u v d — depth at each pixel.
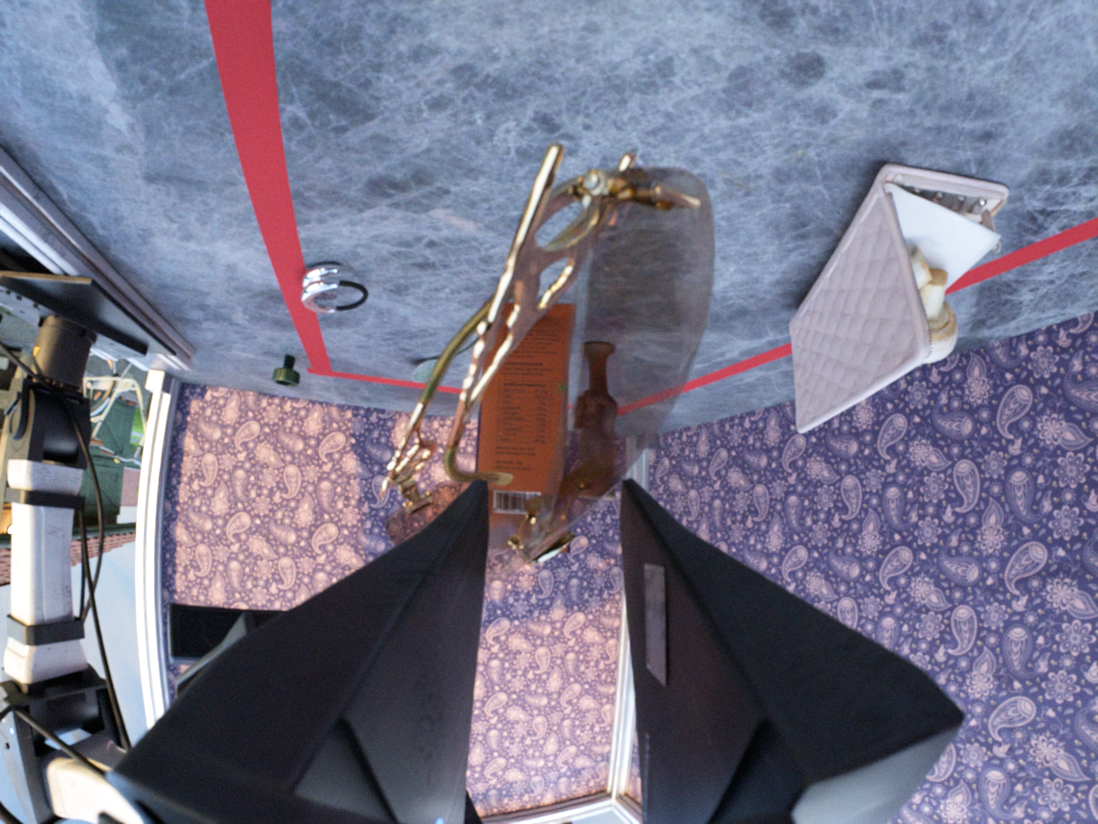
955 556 0.324
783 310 0.326
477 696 0.735
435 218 0.238
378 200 0.218
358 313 0.371
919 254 0.170
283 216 0.222
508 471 0.298
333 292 0.321
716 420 0.766
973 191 0.135
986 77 0.082
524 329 0.077
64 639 0.185
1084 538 0.190
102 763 0.148
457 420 0.088
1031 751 0.172
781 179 0.182
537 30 0.118
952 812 0.210
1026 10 0.053
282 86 0.129
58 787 0.122
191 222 0.210
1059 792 0.134
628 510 0.087
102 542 0.232
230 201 0.199
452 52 0.127
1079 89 0.064
